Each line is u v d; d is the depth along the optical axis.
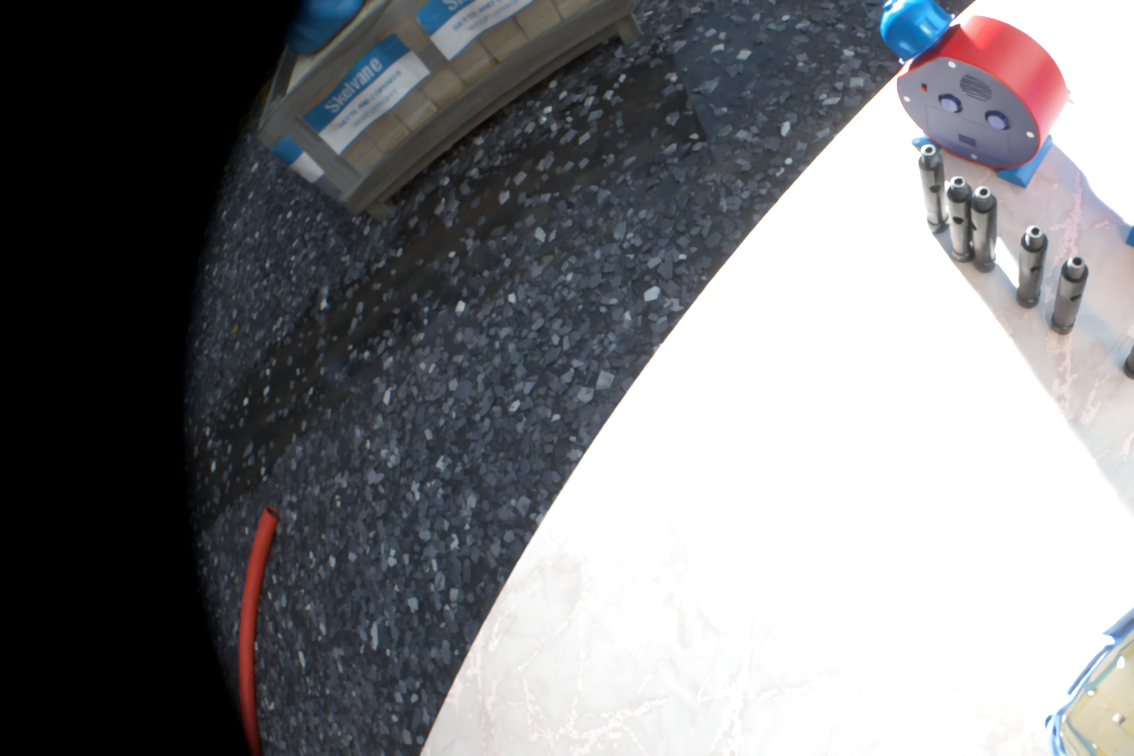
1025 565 0.430
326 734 1.068
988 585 0.427
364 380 1.313
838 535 0.439
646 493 0.450
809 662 0.418
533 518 1.206
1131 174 0.500
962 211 0.418
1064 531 0.434
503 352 1.304
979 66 0.397
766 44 1.489
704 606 0.429
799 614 0.426
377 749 1.067
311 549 1.199
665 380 0.470
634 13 1.568
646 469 0.454
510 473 1.226
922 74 0.429
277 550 1.200
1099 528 0.434
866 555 0.435
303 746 1.053
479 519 1.209
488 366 1.298
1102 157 0.505
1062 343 0.466
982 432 0.453
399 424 1.269
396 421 1.277
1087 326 0.469
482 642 0.423
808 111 1.421
